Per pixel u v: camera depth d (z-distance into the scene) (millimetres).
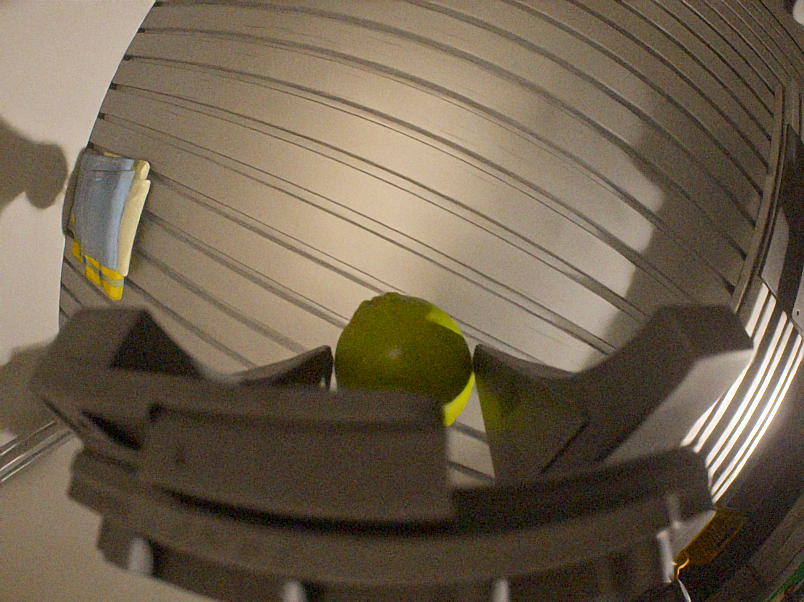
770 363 218
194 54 254
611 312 268
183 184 284
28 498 225
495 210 263
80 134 265
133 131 278
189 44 252
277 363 103
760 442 700
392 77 259
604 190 249
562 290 270
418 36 239
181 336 317
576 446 62
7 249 213
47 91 177
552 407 73
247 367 316
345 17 241
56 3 107
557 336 278
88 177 269
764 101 189
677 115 221
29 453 269
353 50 245
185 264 300
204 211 287
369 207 273
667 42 202
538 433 80
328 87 254
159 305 322
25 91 145
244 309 302
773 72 172
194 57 255
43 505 241
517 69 235
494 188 260
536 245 266
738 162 219
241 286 298
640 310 266
